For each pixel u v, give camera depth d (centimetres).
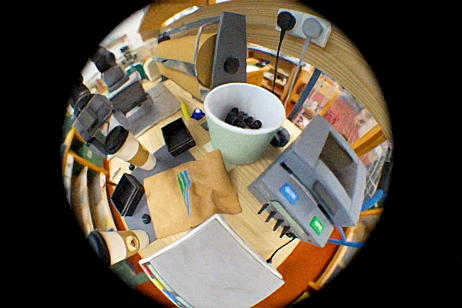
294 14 7.6
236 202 25.7
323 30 6.6
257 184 18.5
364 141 14.7
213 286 9.4
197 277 10.3
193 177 24.6
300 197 14.1
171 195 24.9
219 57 20.2
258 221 23.4
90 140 10.8
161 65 40.4
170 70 35.5
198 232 15.1
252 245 20.2
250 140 18.7
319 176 11.2
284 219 16.7
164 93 48.7
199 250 13.4
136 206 22.5
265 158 32.3
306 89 30.6
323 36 7.7
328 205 9.6
